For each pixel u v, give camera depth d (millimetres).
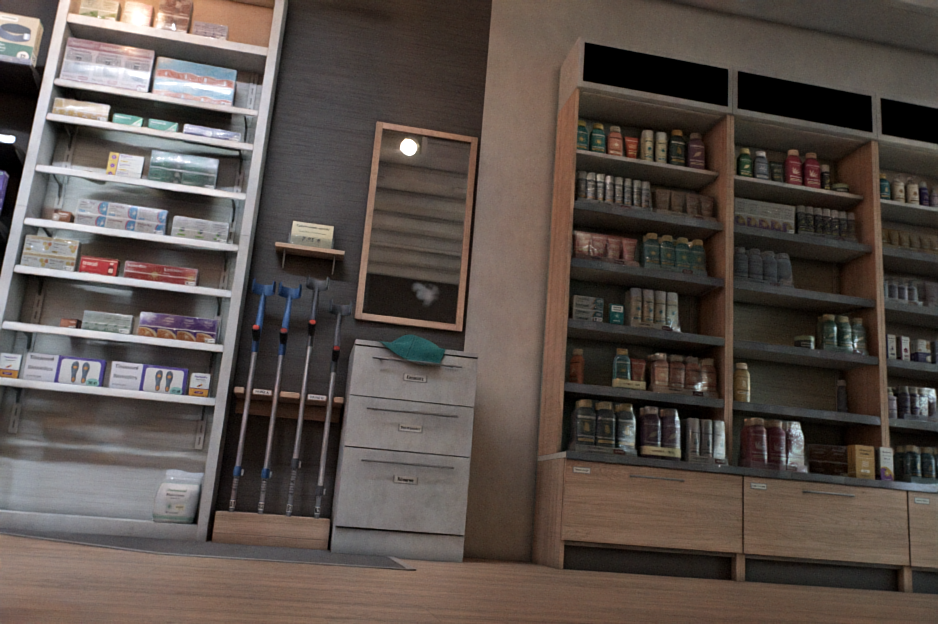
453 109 4092
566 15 4336
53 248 3400
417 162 3982
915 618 2311
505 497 3741
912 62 4735
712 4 4487
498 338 3891
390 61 4077
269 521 3276
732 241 3899
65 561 2027
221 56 3772
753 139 4273
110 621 1188
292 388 3652
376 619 1428
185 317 3457
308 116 3932
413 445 3278
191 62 3689
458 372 3377
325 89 3978
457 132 4070
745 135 4237
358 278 3816
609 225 4029
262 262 3742
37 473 3357
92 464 3405
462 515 3260
